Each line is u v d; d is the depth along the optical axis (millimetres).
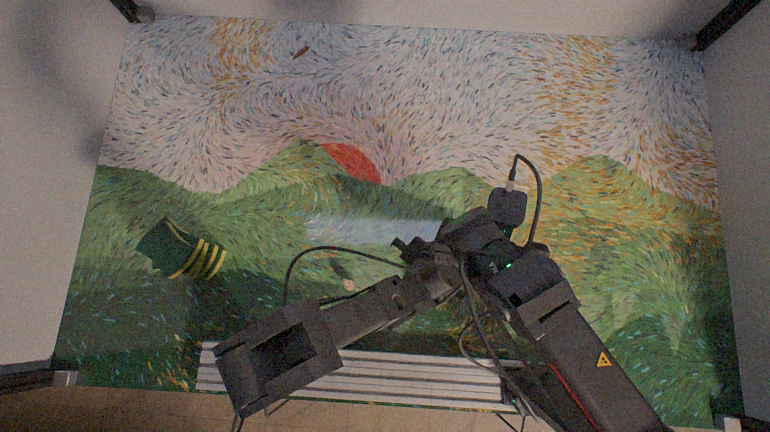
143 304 911
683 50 1040
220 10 1045
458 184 967
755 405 832
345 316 552
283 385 464
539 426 1626
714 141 981
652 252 929
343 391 845
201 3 1026
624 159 978
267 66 1038
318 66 1037
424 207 955
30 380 810
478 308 905
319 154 986
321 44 1051
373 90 1022
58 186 877
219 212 956
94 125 968
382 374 847
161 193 967
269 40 1054
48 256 862
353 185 968
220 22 1067
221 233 945
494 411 859
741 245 887
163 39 1057
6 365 784
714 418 853
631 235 938
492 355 476
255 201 961
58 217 881
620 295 909
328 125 1002
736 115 921
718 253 928
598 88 1019
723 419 830
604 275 919
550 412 620
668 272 919
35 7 800
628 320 897
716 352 882
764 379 815
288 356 492
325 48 1048
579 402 434
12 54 759
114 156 988
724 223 936
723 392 864
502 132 995
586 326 428
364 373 848
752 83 884
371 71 1033
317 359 467
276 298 912
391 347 888
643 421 410
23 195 797
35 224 827
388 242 938
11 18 754
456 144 989
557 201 956
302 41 1053
